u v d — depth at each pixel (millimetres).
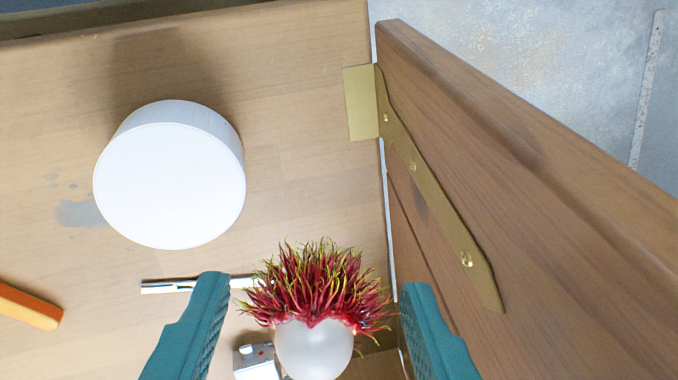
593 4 1453
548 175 128
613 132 1683
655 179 1825
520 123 159
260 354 498
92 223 411
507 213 158
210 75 380
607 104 1625
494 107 175
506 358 183
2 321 434
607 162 128
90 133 379
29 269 418
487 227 180
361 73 405
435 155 244
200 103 387
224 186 351
